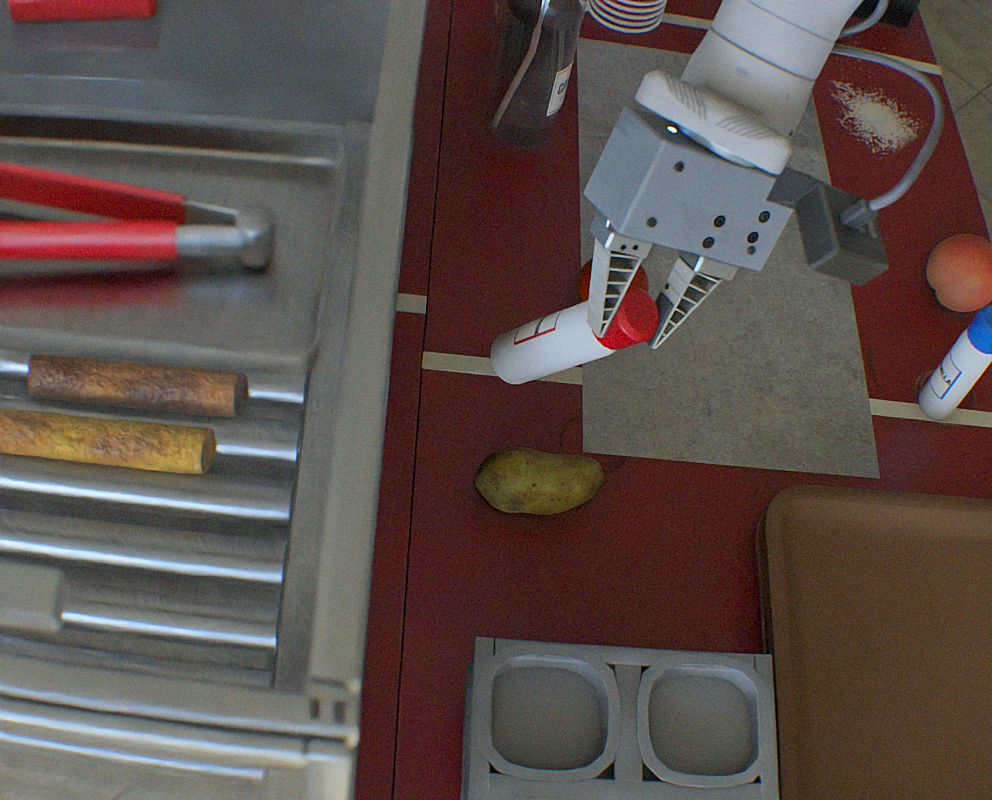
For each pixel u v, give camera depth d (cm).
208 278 46.5
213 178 49.2
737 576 101.3
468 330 110.9
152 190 45.3
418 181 119.7
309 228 48.5
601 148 125.5
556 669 86.1
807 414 111.1
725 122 64.7
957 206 129.7
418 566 97.9
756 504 105.3
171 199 45.4
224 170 49.5
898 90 139.1
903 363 116.2
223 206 48.5
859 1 65.8
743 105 67.7
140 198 46.0
